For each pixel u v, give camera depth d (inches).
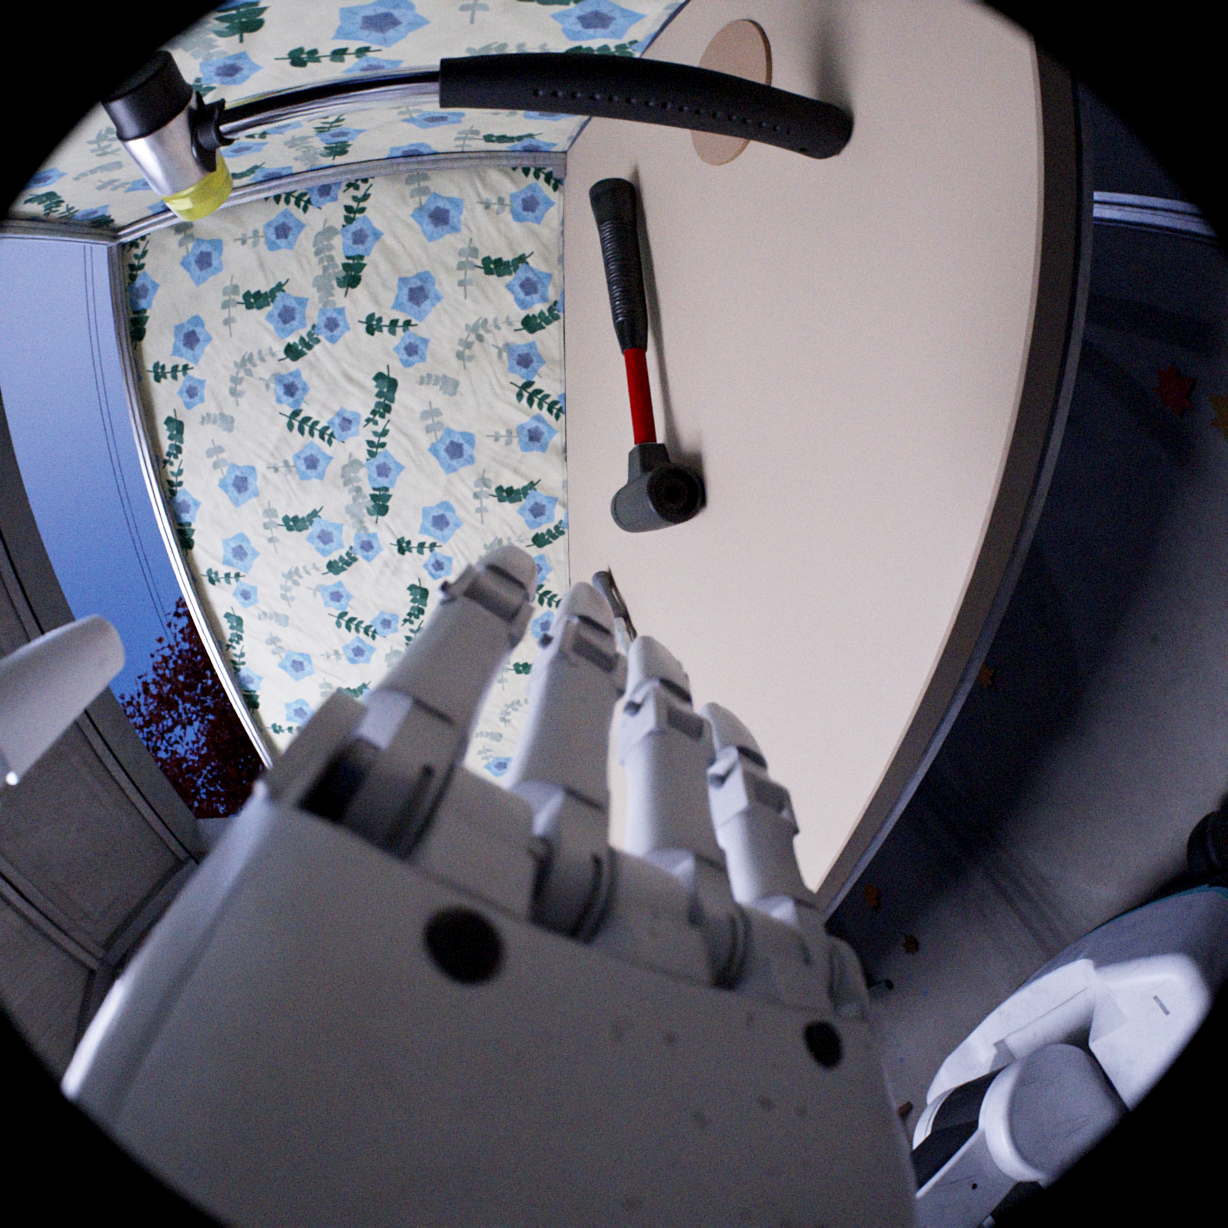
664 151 11.62
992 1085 11.29
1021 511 5.66
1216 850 10.59
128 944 39.18
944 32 2.93
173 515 26.60
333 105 4.13
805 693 10.43
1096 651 22.39
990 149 3.52
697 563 15.13
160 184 3.91
